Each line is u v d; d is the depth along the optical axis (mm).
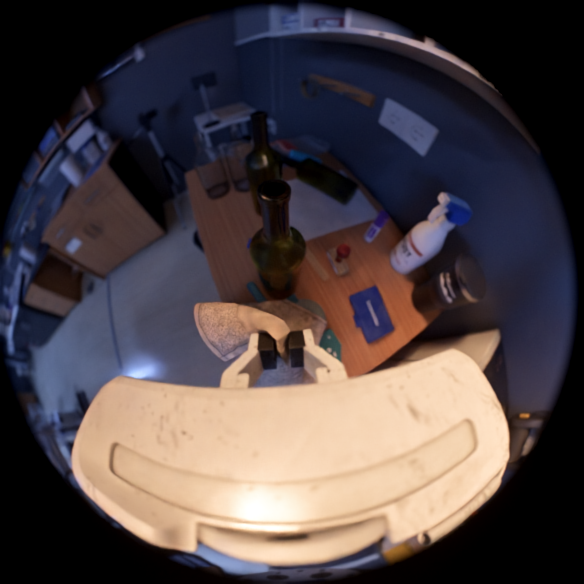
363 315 355
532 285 113
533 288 111
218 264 398
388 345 351
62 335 1023
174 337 1114
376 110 270
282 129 724
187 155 1117
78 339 1041
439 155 217
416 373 61
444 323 411
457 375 53
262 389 67
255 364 96
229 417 54
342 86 270
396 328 361
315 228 425
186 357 1080
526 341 132
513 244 143
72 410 695
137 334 1106
